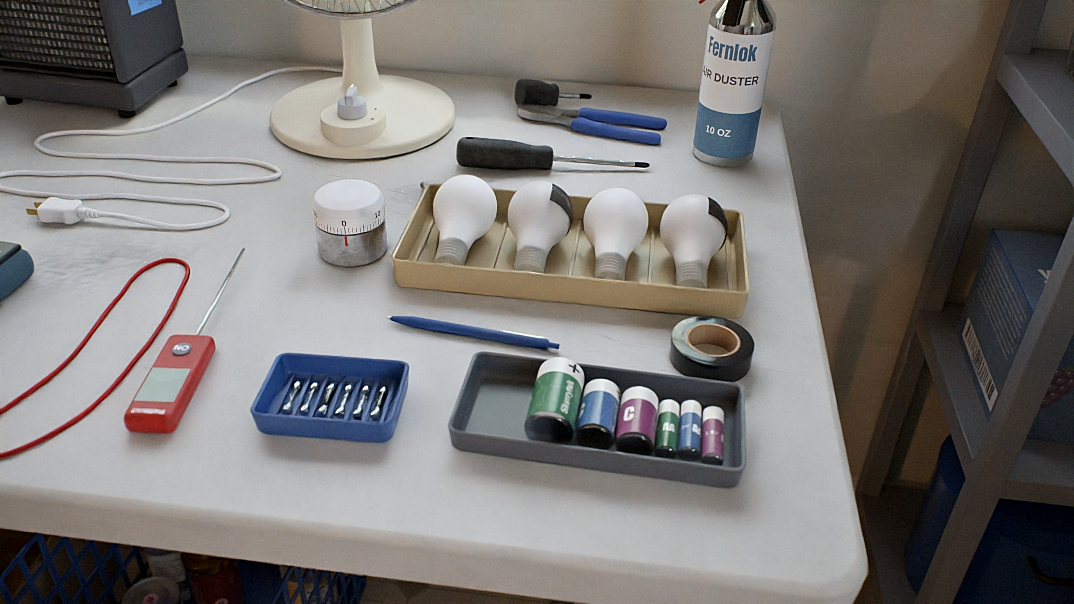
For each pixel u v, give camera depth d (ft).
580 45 3.879
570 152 3.349
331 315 2.511
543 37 3.881
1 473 2.014
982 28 3.622
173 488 1.990
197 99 3.656
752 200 3.088
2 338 2.397
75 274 2.643
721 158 3.256
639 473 2.031
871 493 4.846
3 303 2.521
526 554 1.872
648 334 2.473
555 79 3.979
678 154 3.356
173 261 2.701
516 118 3.578
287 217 2.929
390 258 2.748
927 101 3.814
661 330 2.489
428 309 2.543
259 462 2.058
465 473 2.045
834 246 4.254
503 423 2.160
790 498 2.007
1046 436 3.479
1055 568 3.767
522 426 2.153
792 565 1.860
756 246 2.851
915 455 4.893
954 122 3.849
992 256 3.703
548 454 2.043
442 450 2.101
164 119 3.499
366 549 1.919
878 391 4.688
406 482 2.019
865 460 4.824
